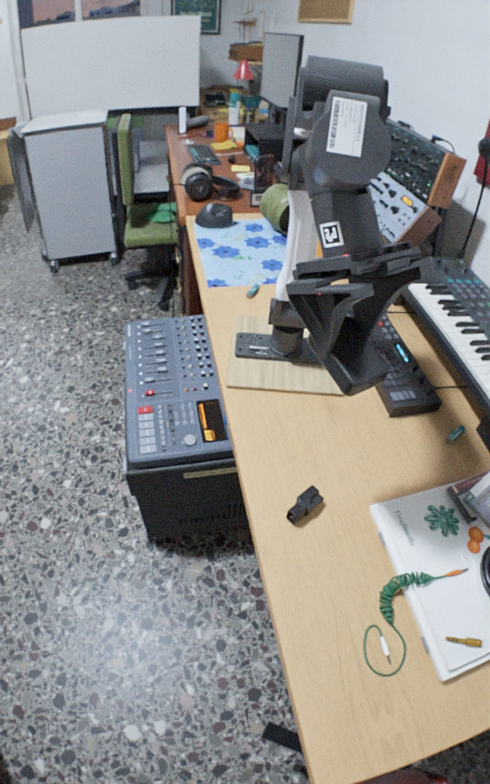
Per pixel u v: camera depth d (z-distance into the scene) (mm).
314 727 402
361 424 737
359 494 637
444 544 545
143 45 2075
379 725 402
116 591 1186
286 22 2217
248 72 1952
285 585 532
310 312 413
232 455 992
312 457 683
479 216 1062
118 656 1047
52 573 1201
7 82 3312
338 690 434
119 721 917
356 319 447
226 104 2910
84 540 1294
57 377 1803
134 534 1327
